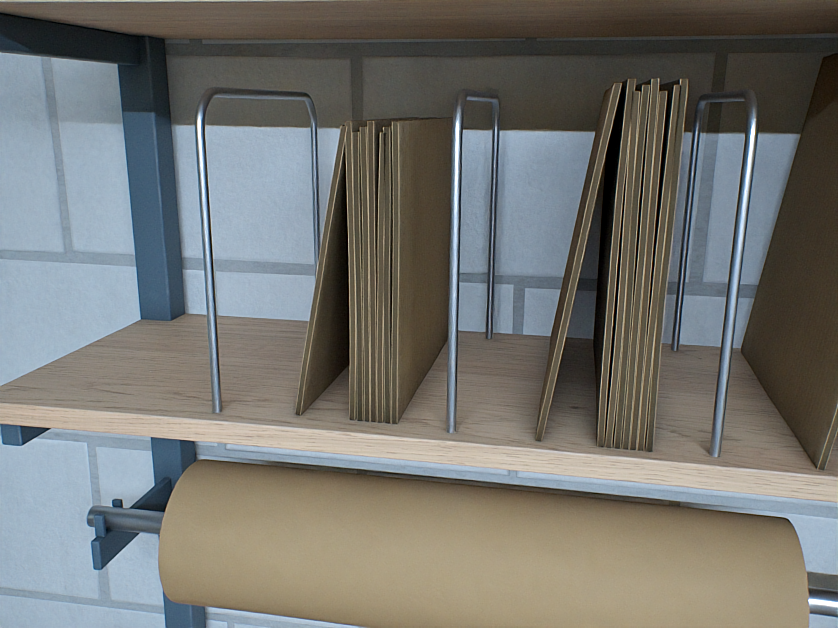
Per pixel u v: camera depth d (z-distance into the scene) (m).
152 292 0.937
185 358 0.805
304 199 0.925
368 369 0.636
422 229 0.692
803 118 0.802
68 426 0.676
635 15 0.618
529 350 0.842
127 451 1.062
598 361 0.669
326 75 0.884
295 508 0.779
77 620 1.151
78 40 0.761
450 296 0.599
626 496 0.941
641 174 0.548
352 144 0.592
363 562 0.748
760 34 0.779
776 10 0.587
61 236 0.998
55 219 0.993
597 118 0.839
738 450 0.602
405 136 0.604
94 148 0.960
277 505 0.783
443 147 0.774
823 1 0.539
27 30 0.693
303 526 0.768
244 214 0.944
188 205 0.955
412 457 0.621
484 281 0.909
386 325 0.624
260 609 0.794
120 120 0.944
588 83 0.832
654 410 0.589
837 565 0.912
